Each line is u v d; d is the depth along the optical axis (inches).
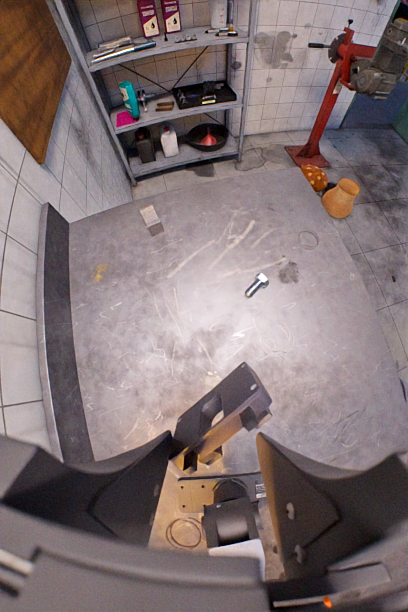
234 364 15.55
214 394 5.67
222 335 16.14
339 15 31.82
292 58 43.72
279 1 29.62
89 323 16.94
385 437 13.27
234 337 16.06
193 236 18.48
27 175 14.70
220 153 60.61
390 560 10.30
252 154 66.11
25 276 13.34
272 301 16.61
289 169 20.24
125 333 16.56
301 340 15.71
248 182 19.90
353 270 16.95
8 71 10.95
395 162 64.43
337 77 37.70
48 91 17.57
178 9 28.34
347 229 56.69
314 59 43.96
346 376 14.77
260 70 46.81
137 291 17.42
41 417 11.50
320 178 57.45
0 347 9.99
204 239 18.34
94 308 17.25
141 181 65.06
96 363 16.05
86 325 16.90
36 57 14.86
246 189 19.65
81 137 28.24
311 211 18.69
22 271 13.10
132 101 39.75
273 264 17.42
